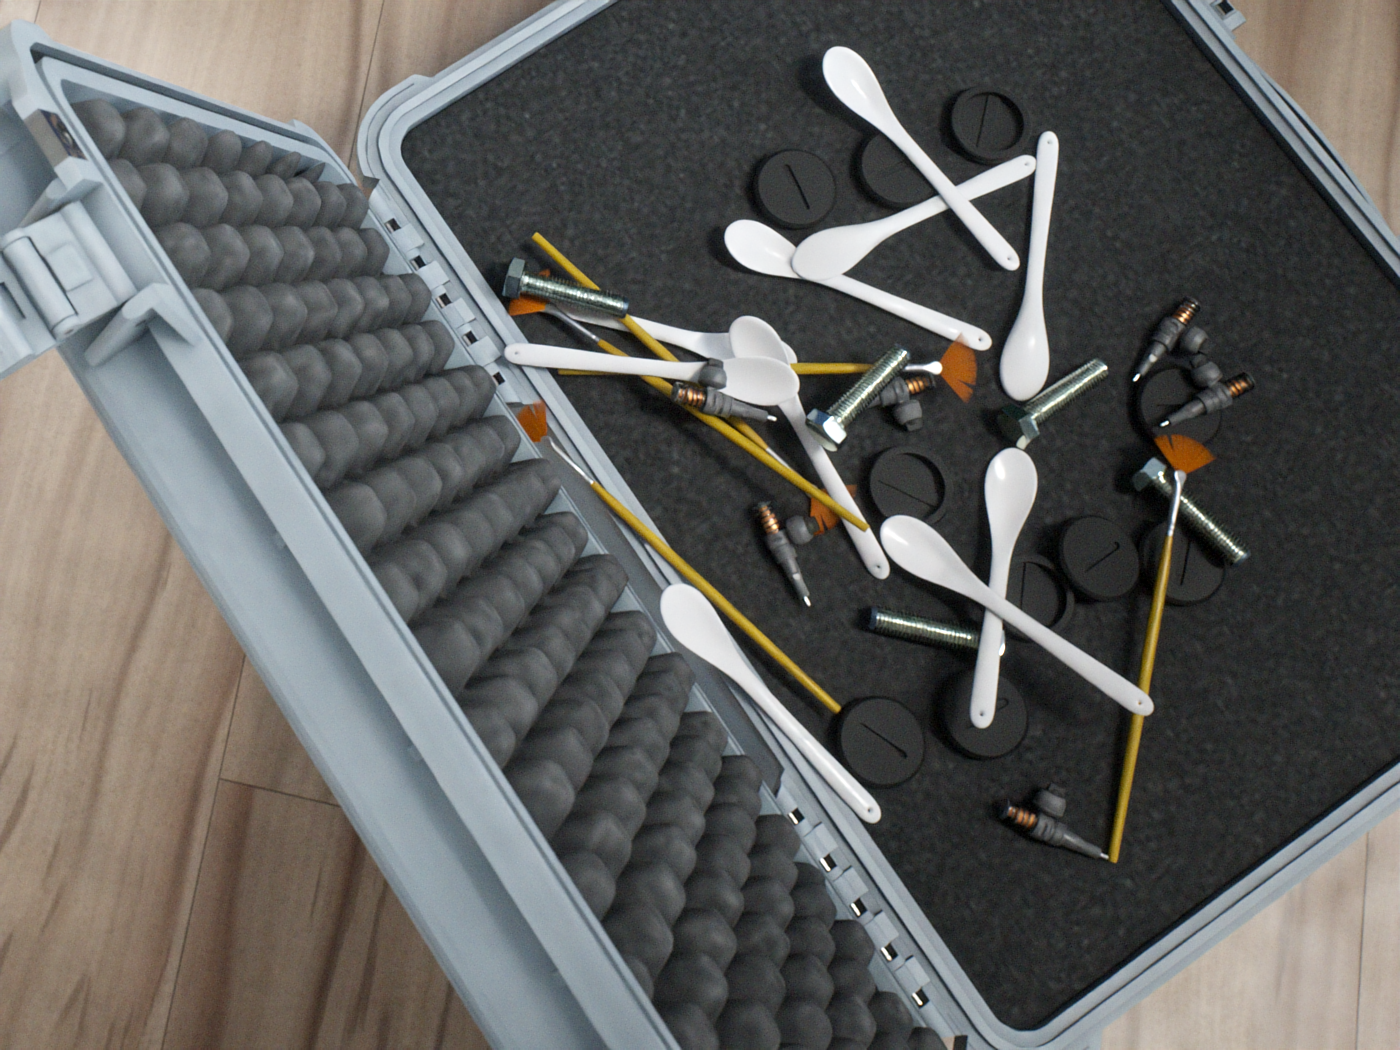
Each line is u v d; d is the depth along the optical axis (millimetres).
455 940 664
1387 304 1094
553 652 821
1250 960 1143
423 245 1099
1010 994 996
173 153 845
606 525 1132
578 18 1136
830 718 1034
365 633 671
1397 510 1062
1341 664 1040
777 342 1056
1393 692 1036
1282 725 1032
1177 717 1033
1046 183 1108
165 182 771
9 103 720
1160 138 1121
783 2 1145
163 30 1305
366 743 678
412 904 671
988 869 1013
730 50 1137
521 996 656
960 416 1078
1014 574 1051
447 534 787
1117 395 1080
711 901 800
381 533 727
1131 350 1087
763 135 1123
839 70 1116
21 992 1141
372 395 851
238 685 1188
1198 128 1122
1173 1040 1131
